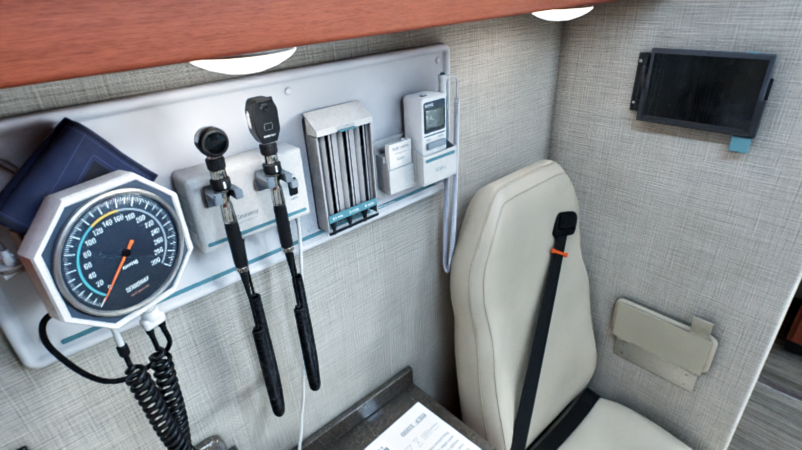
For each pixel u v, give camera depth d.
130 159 0.557
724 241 1.115
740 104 0.965
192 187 0.625
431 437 0.923
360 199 0.873
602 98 1.216
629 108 1.167
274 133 0.631
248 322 0.848
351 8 0.491
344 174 0.822
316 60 0.772
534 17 1.135
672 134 1.118
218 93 0.658
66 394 0.671
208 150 0.572
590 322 1.406
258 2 0.424
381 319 1.107
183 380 0.795
